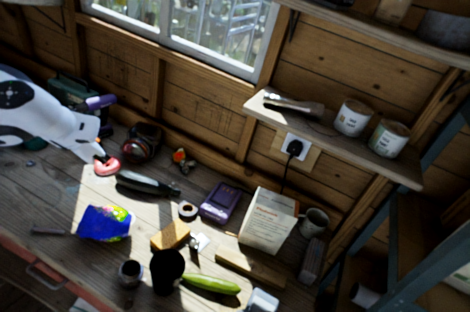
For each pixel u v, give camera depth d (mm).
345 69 830
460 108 694
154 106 1159
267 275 824
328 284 1180
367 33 552
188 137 1223
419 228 747
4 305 1387
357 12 669
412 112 810
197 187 1062
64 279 801
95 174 994
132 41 1049
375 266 1034
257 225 844
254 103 772
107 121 1244
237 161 1113
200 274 771
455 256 475
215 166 1149
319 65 855
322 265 924
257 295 707
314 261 855
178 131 1231
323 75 864
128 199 944
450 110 765
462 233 468
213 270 820
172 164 1128
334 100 886
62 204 868
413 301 565
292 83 916
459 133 782
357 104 763
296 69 890
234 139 1123
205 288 754
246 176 1104
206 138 1182
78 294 813
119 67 1197
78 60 1218
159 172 1077
